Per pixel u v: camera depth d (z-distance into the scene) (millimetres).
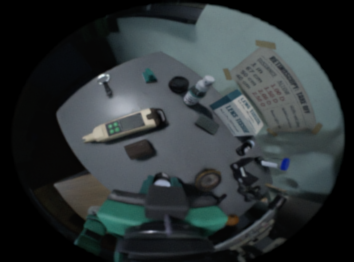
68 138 151
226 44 88
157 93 198
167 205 53
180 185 140
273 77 86
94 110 169
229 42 79
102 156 171
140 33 137
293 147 136
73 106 154
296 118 98
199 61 175
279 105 119
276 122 151
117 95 181
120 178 177
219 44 96
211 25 52
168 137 200
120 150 180
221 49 107
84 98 162
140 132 190
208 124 205
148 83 195
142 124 166
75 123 157
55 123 690
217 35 74
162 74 201
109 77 169
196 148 210
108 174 172
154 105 196
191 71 217
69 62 184
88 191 290
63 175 688
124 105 184
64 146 735
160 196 64
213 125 207
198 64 186
